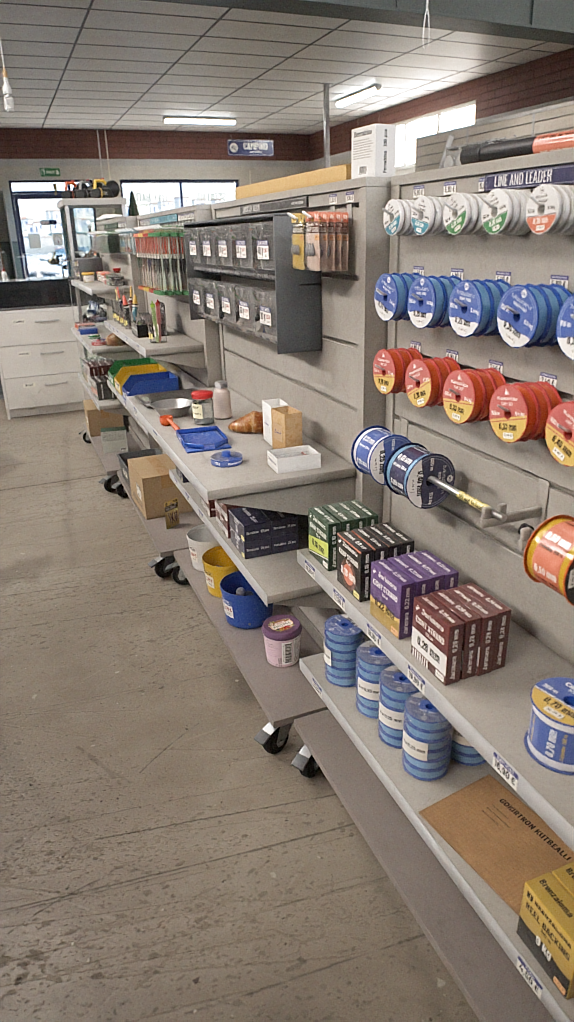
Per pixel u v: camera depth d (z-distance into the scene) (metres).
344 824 1.551
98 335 3.706
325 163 9.448
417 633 1.086
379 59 7.841
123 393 2.927
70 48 6.998
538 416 0.984
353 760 1.563
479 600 1.064
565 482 1.028
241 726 1.873
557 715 0.847
